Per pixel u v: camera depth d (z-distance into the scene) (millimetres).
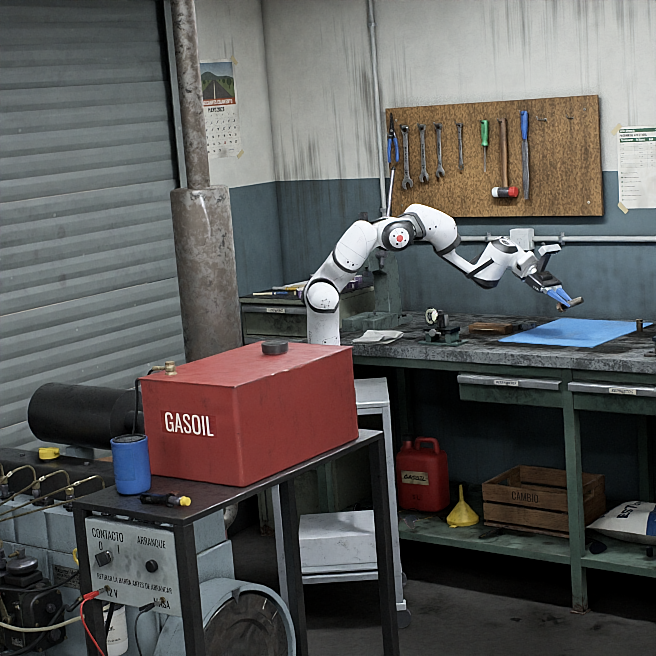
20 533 3525
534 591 4872
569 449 4548
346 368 3192
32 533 3496
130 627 3326
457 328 4829
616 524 4734
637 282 5009
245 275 5772
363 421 5564
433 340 4865
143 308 5202
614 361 4371
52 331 4832
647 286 4989
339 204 5734
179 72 3363
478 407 5511
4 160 4653
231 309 3436
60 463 3600
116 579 2871
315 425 3101
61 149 4860
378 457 3284
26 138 4724
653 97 4847
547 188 5113
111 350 5073
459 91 5302
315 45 5660
